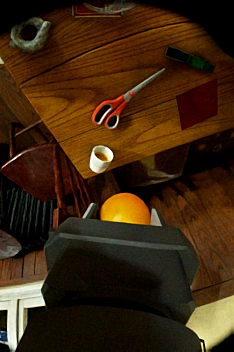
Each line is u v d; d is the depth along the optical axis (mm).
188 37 304
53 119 411
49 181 982
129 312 54
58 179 604
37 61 305
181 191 1006
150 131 490
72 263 96
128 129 472
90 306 56
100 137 478
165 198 1014
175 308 76
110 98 395
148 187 1097
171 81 381
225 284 666
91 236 116
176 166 854
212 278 706
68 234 117
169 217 940
